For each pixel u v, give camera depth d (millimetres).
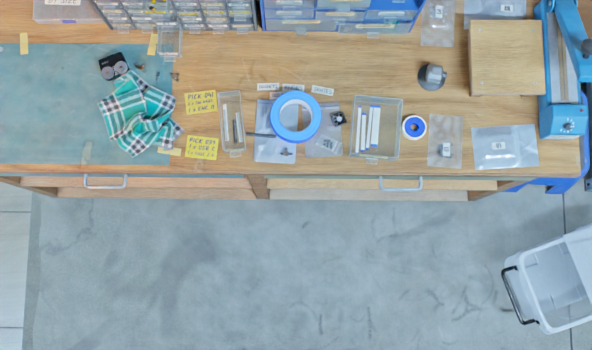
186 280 2261
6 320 2244
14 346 2230
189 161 1513
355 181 1923
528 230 2282
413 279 2259
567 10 1448
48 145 1518
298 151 1515
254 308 2246
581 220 2287
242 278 2262
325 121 1525
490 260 2267
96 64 1547
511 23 1495
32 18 1567
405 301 2248
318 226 2288
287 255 2273
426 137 1519
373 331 2233
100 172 1511
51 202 2304
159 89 1537
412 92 1535
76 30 1562
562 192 2283
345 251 2274
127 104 1521
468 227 2285
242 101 1534
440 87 1533
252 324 2238
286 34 1558
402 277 2260
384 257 2270
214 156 1514
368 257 2271
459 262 2267
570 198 2299
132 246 2280
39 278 2264
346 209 2296
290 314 2243
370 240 2279
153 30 1561
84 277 2264
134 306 2249
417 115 1527
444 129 1521
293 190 2237
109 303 2251
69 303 2251
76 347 2229
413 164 1509
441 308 2244
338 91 1536
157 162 1511
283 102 1490
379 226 2287
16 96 1536
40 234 2287
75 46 1554
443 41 1553
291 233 2284
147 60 1548
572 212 2291
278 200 2302
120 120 1525
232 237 2283
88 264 2271
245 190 2237
